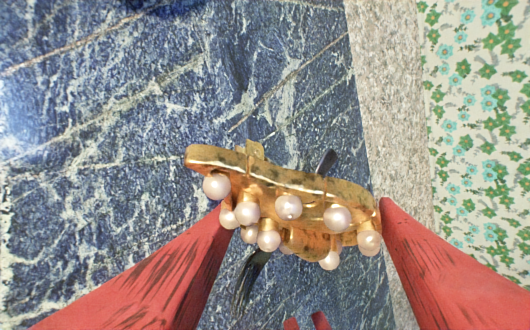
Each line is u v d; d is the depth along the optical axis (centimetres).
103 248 24.8
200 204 29.7
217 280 32.0
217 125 29.8
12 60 20.2
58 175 22.4
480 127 50.3
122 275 8.4
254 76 31.8
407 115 51.7
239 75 30.7
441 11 47.3
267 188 9.5
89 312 7.1
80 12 22.1
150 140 26.1
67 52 21.9
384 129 48.0
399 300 57.8
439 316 7.0
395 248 10.3
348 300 47.2
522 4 41.7
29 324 22.5
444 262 8.3
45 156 21.8
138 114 25.3
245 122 31.8
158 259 9.0
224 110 30.1
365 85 43.7
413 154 54.5
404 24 47.9
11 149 20.6
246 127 31.9
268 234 10.4
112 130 24.2
